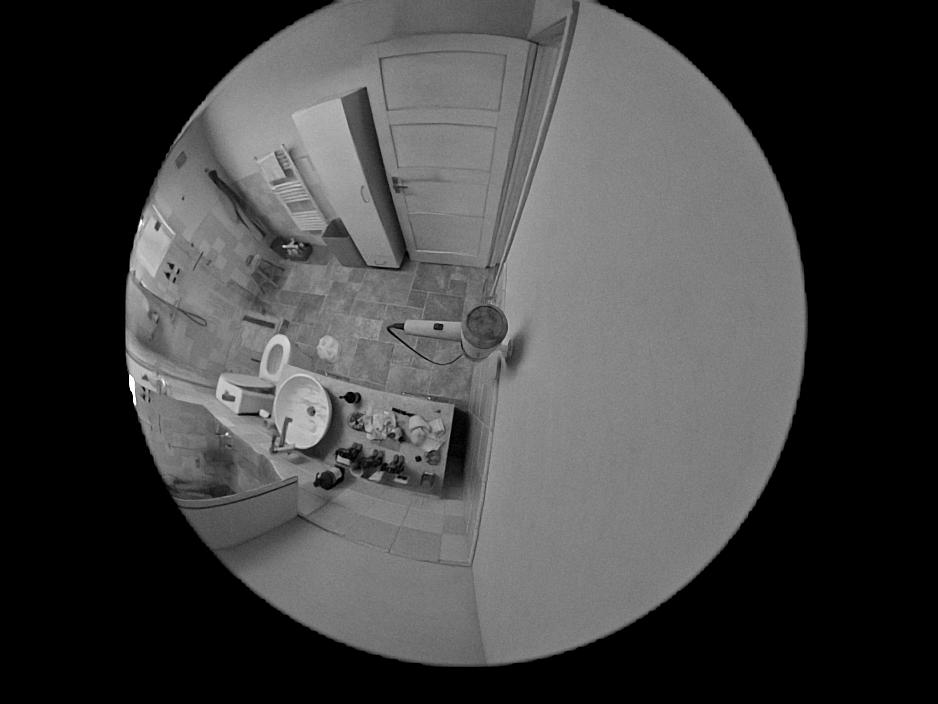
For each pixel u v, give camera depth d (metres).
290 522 0.314
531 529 0.174
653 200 0.094
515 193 1.456
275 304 2.009
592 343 0.165
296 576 0.134
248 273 1.675
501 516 0.286
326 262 2.261
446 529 0.536
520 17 0.298
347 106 0.682
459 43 0.465
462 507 0.722
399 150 1.104
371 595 0.180
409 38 0.417
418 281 2.193
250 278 1.882
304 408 0.906
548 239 0.314
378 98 0.745
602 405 0.135
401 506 0.644
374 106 0.790
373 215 1.447
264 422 0.794
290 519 0.324
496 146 1.040
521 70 0.580
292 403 0.891
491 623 0.112
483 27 0.399
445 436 0.937
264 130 0.798
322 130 0.764
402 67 0.589
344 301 2.064
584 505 0.113
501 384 0.535
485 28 0.405
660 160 0.079
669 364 0.081
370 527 0.451
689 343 0.070
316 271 2.206
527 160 1.179
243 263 1.718
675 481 0.053
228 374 0.934
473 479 0.634
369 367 1.815
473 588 0.264
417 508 0.655
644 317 0.107
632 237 0.120
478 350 0.369
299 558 0.199
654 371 0.092
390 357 1.864
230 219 1.341
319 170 1.031
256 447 0.617
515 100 0.750
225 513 0.121
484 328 0.347
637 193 0.109
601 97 0.123
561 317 0.239
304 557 0.212
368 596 0.174
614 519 0.079
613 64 0.078
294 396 0.906
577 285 0.206
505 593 0.145
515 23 0.346
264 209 1.653
